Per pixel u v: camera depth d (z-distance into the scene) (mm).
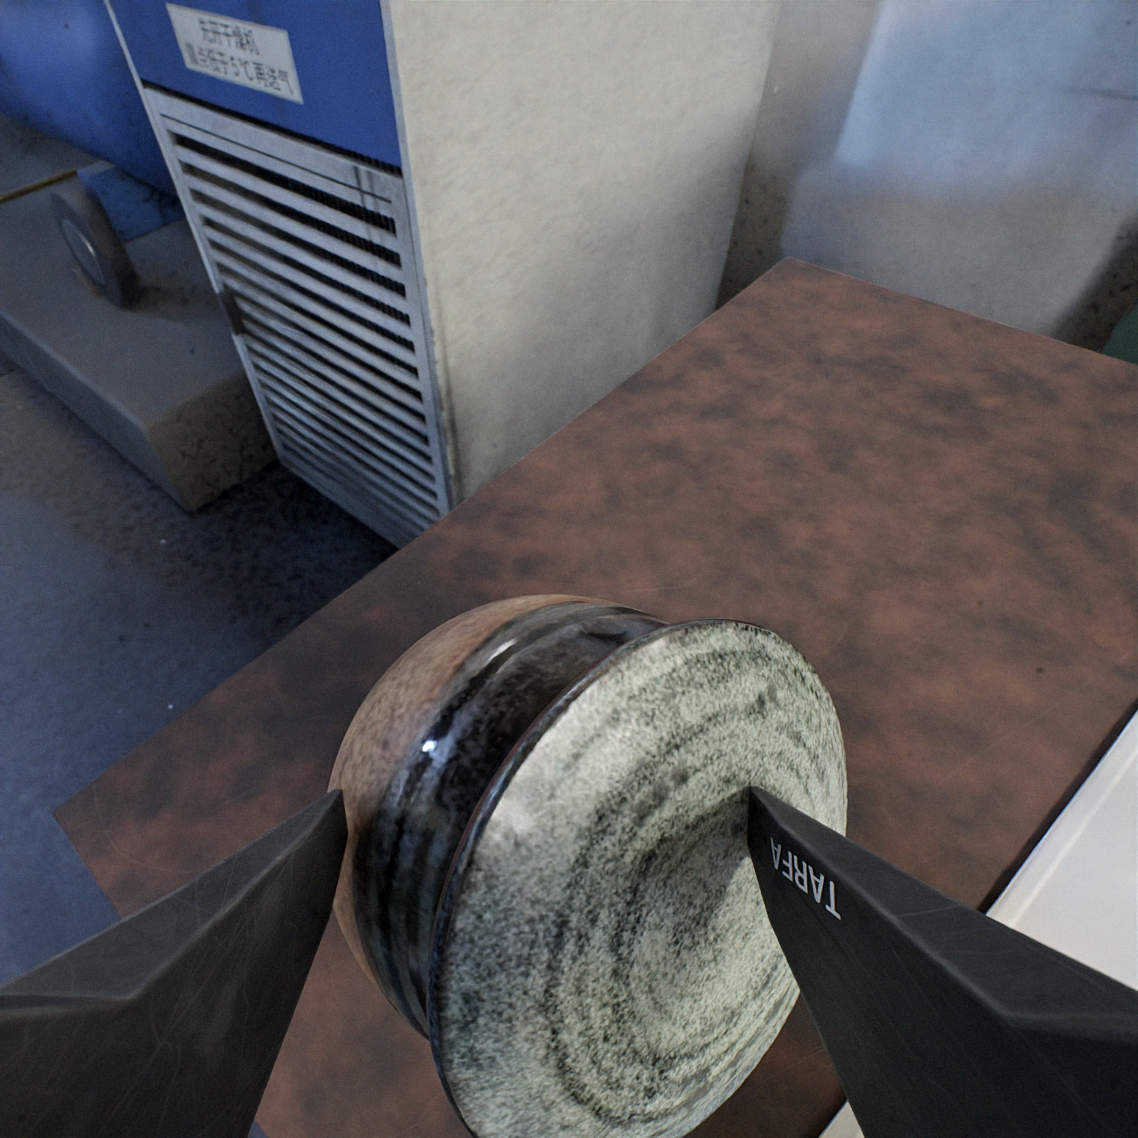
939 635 266
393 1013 201
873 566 288
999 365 363
